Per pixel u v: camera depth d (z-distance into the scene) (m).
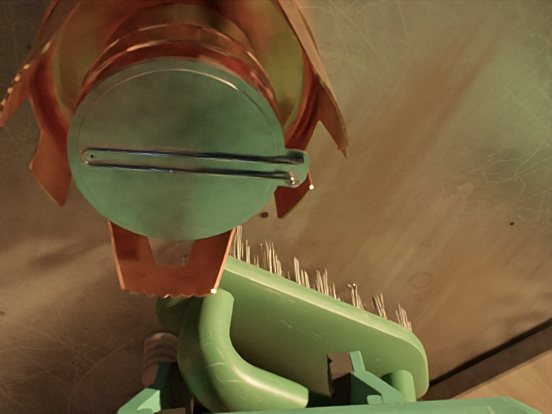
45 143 0.228
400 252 0.313
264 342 0.290
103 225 0.284
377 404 0.218
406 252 0.314
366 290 0.330
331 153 0.270
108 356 0.345
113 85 0.179
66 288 0.308
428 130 0.267
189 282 0.229
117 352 0.344
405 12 0.231
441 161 0.278
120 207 0.207
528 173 0.288
